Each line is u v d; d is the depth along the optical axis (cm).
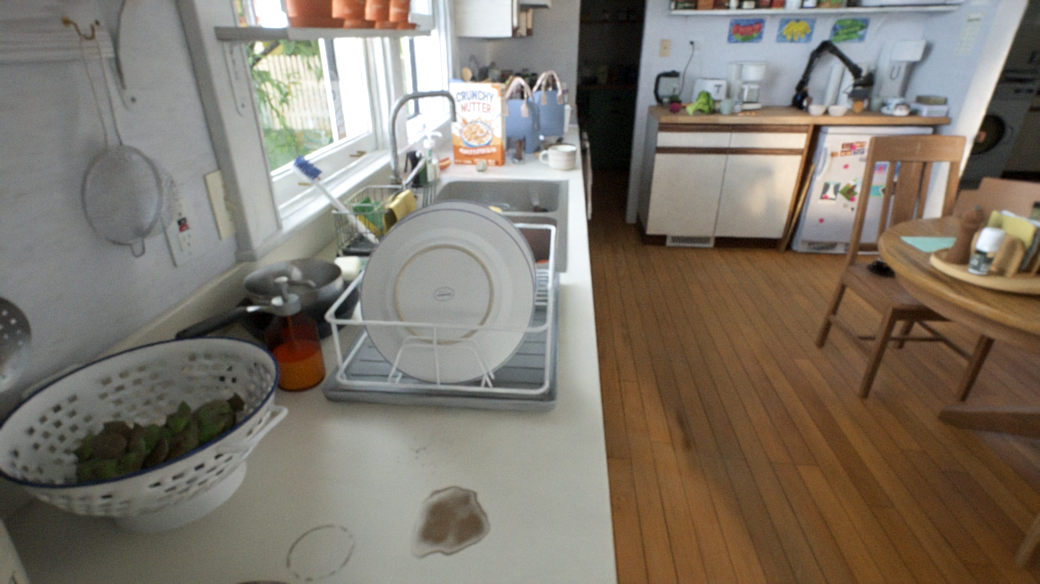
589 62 593.9
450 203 84.6
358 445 69.3
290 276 102.3
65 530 57.9
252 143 100.9
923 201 234.0
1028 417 194.2
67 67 65.9
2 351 56.9
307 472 65.1
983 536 167.0
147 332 77.2
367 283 80.3
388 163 171.5
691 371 246.0
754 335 275.5
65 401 61.2
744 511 174.4
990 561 159.3
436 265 78.2
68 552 55.5
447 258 78.2
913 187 233.1
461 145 215.0
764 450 199.8
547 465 66.1
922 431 210.0
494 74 281.4
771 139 346.2
